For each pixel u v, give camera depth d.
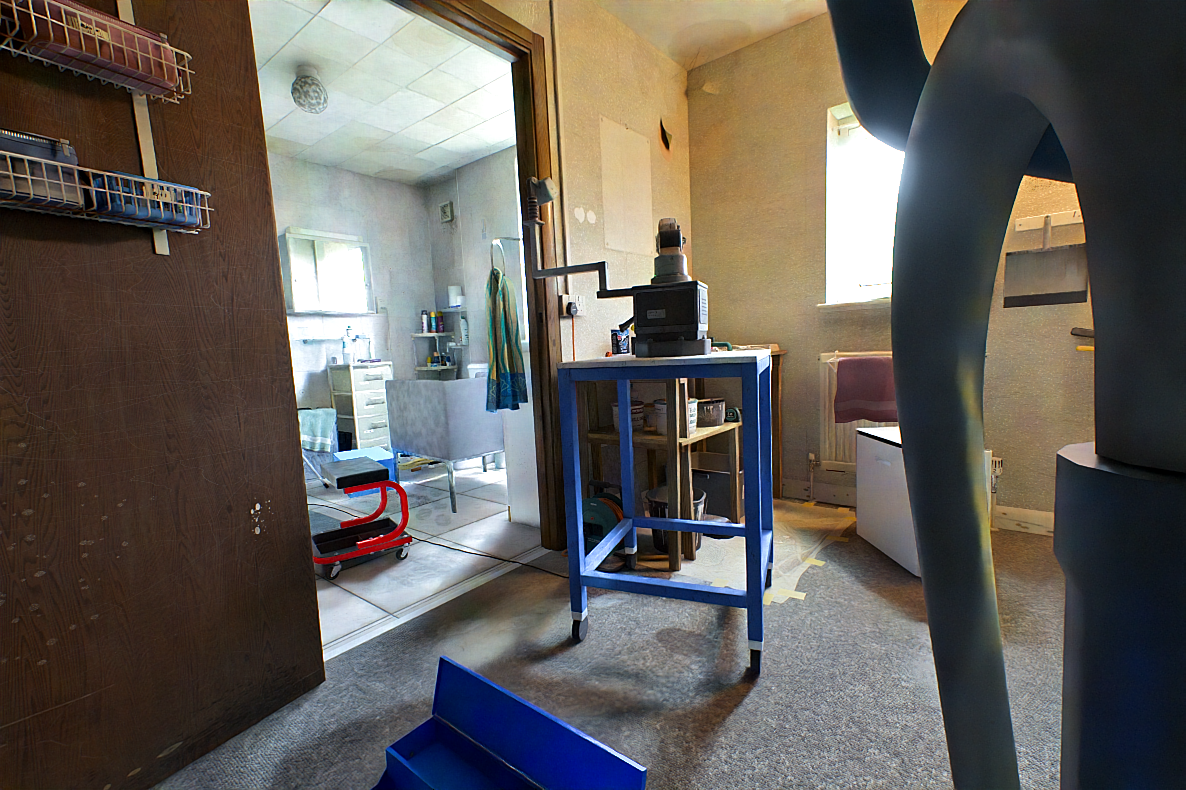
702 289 1.567
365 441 4.033
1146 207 0.087
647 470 2.780
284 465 1.329
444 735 0.983
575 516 1.519
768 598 1.765
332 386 4.216
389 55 2.659
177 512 1.142
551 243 2.145
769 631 1.574
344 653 1.573
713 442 3.125
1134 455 0.091
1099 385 0.098
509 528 2.577
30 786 0.969
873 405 2.356
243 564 1.253
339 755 1.177
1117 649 0.093
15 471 0.942
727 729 1.192
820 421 2.673
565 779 0.799
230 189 1.221
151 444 1.102
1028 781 1.033
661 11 2.429
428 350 4.881
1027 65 0.108
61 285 0.988
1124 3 0.090
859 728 1.180
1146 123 0.087
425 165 4.221
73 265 1.001
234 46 1.228
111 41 0.961
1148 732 0.090
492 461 4.078
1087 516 0.094
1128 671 0.091
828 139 2.573
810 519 2.484
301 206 4.006
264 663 1.298
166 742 1.136
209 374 1.188
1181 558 0.083
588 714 1.260
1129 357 0.090
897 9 0.193
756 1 2.397
